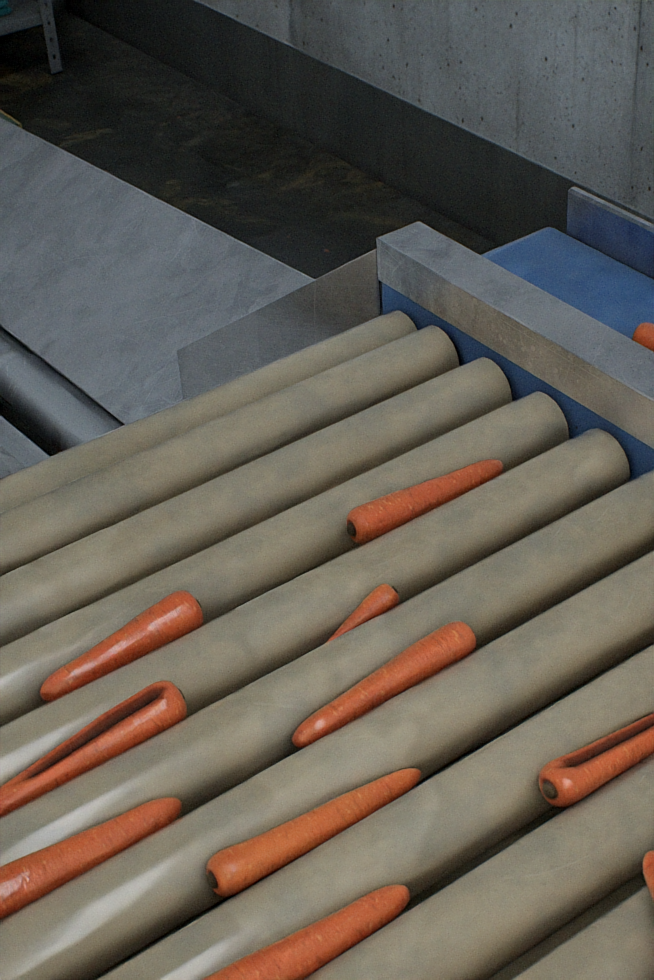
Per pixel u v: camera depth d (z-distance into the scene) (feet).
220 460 4.405
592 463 4.239
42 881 3.175
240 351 5.387
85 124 13.520
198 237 6.372
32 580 3.948
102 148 13.097
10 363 6.422
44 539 4.158
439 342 4.771
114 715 3.513
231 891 3.154
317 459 4.322
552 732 3.418
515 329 4.516
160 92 13.996
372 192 12.144
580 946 2.973
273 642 3.767
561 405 4.488
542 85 10.240
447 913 3.044
